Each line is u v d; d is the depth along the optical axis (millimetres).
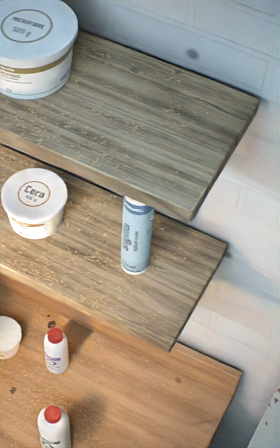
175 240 1544
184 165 1155
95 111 1207
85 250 1522
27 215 1473
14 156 1645
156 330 1431
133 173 1142
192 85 1248
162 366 1985
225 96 1238
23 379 1947
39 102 1213
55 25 1181
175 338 1431
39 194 1501
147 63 1272
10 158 1641
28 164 1634
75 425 1884
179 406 1925
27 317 2046
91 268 1500
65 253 1516
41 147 1165
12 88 1197
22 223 1490
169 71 1263
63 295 1465
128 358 1994
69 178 1618
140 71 1260
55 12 1198
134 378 1963
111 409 1913
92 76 1250
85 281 1483
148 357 1996
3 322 1969
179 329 1436
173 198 1120
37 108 1206
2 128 1180
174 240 1544
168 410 1918
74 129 1185
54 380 1950
